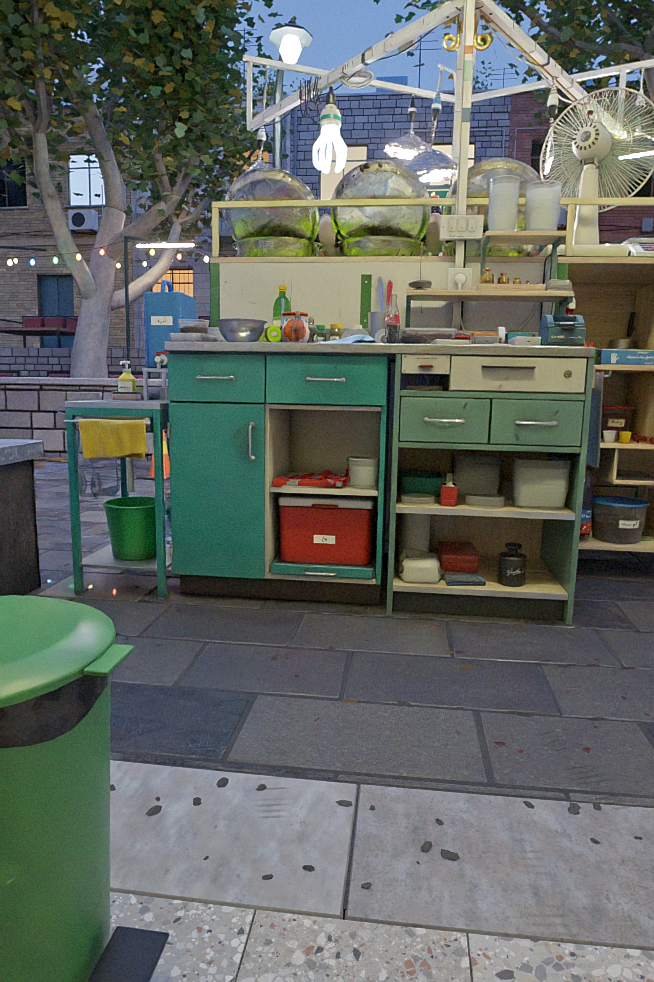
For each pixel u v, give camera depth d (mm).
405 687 1585
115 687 1553
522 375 1926
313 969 801
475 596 2090
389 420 2487
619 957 822
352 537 2171
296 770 1231
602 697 1546
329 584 2194
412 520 2312
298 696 1534
